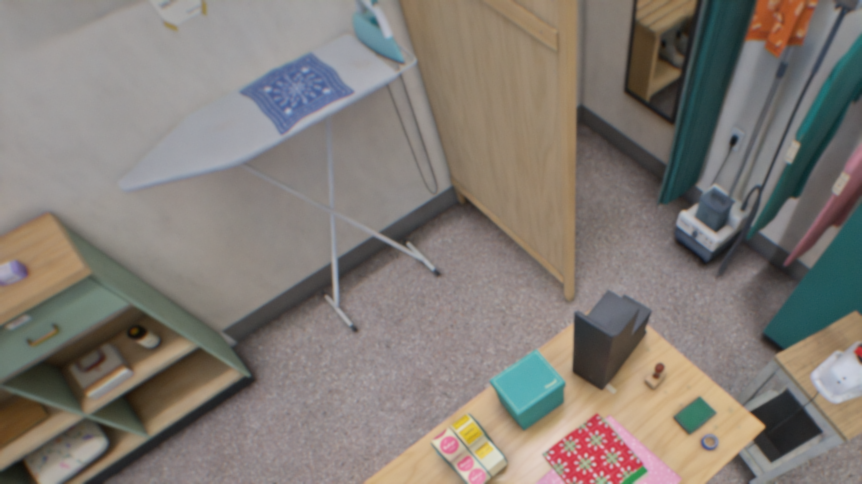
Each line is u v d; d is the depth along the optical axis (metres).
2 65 1.130
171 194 1.556
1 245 1.333
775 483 1.852
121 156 1.400
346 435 1.971
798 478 1.857
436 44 1.588
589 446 0.939
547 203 1.729
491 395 0.990
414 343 2.125
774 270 2.220
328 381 2.066
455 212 2.400
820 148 1.616
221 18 1.328
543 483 0.919
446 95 1.772
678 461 0.928
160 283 1.737
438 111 1.913
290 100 1.404
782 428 1.664
